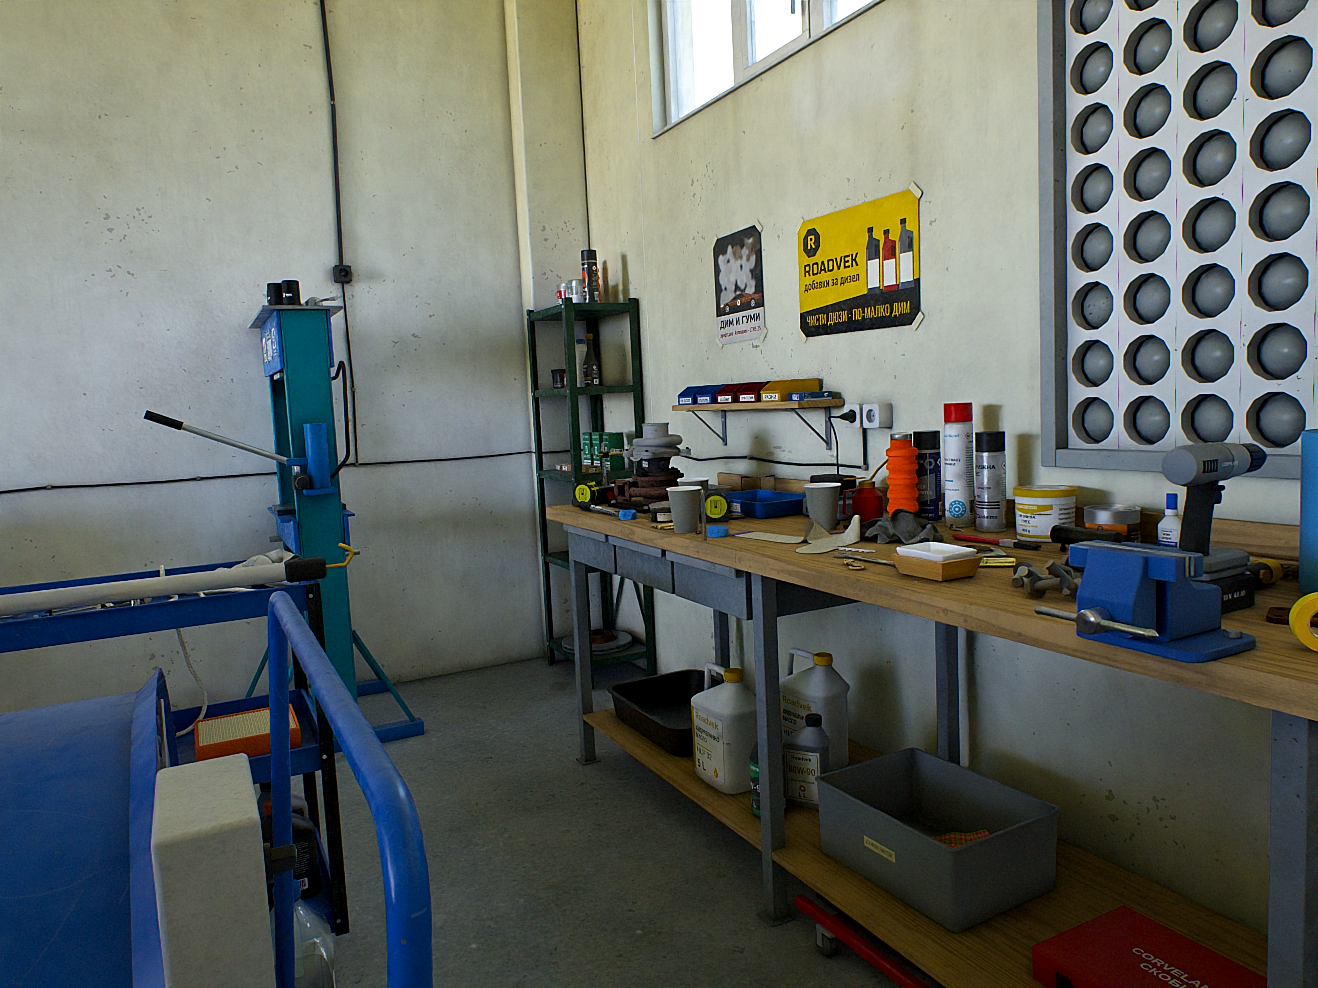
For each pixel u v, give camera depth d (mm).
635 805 2712
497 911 2178
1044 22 1973
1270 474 1642
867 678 2712
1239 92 1672
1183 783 1854
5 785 703
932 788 2130
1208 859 1821
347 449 3149
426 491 4066
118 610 1692
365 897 2270
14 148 3307
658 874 2312
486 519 4200
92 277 3441
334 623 3226
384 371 3950
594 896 2224
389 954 531
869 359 2583
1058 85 1978
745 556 1952
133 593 1726
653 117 3582
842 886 1899
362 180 3860
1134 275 1885
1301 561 1362
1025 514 1914
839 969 1897
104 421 3487
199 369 3624
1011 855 1771
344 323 3863
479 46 4050
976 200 2195
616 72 3824
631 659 3910
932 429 2389
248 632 3766
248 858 609
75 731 780
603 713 3025
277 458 3051
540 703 3682
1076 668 2058
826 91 2647
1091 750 2041
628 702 2834
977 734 2341
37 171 3342
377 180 3888
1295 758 1042
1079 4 1964
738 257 3122
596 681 3937
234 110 3624
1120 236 1905
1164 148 1806
